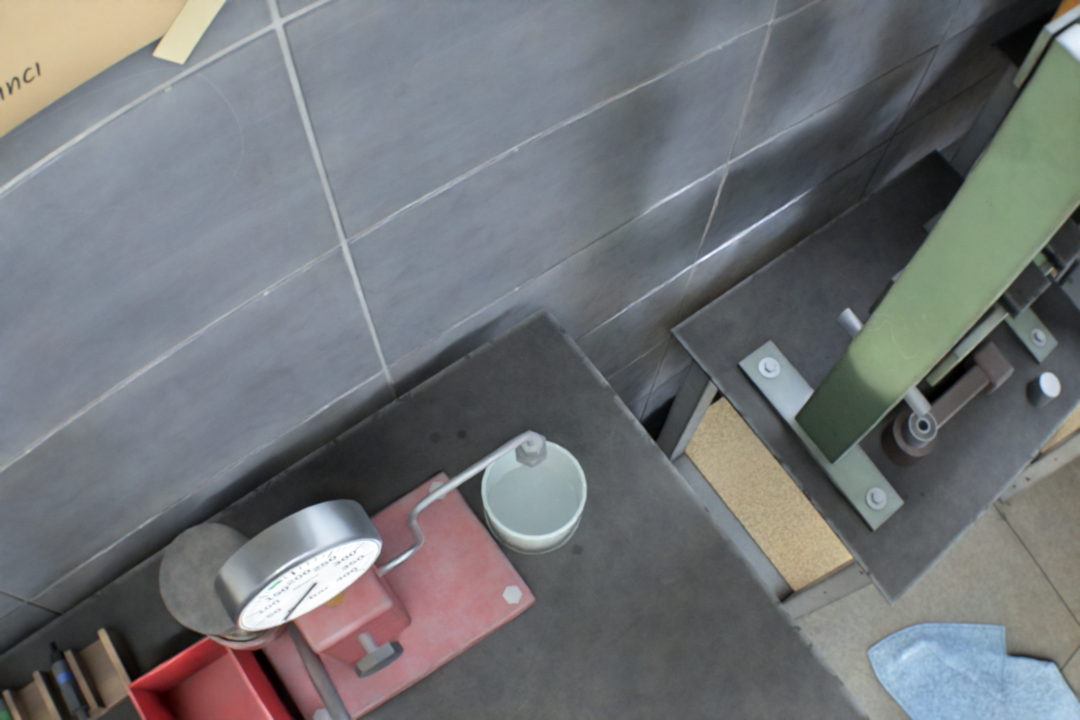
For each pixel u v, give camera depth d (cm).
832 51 79.2
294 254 54.5
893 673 147.8
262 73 40.3
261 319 57.9
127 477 62.1
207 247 48.3
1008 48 103.3
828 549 141.6
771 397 105.1
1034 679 145.5
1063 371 107.8
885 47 86.6
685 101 70.1
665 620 69.3
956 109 126.1
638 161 73.9
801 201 112.0
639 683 67.0
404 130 51.5
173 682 64.3
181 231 45.7
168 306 50.1
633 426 76.6
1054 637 149.5
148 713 59.0
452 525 71.0
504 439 76.0
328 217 53.7
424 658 66.3
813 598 122.6
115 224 41.7
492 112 55.5
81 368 48.7
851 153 109.2
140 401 55.7
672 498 73.8
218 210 46.5
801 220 119.1
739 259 115.1
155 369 54.1
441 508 71.6
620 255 88.5
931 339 72.0
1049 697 143.6
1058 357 108.8
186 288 50.0
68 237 39.9
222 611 52.7
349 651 61.2
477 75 51.3
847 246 115.7
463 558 69.9
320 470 74.5
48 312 43.0
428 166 56.1
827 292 112.5
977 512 99.2
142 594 69.2
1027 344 108.7
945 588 155.3
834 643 151.4
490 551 70.1
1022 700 143.8
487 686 66.9
